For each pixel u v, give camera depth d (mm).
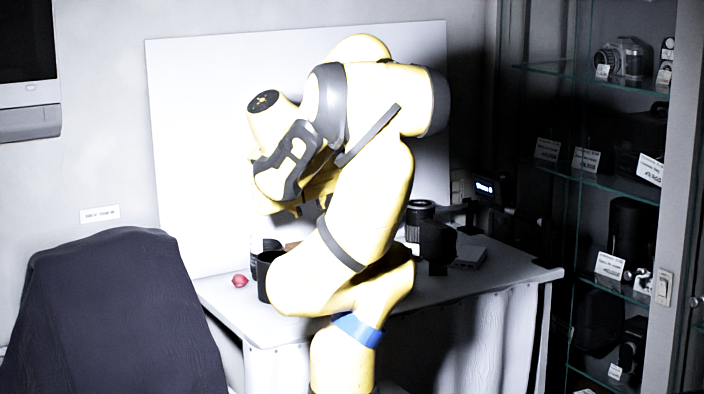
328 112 1264
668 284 2016
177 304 1882
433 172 2415
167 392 1790
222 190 2106
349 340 1494
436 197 2433
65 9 1855
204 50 2029
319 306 1441
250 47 2086
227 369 2267
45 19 1743
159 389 1786
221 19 2041
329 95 1258
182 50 2003
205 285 2069
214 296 2007
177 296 1892
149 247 1934
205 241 2104
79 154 1943
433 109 1303
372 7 2240
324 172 1823
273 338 1801
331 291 1421
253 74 2101
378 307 1485
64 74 1886
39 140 1891
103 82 1934
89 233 1996
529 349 2146
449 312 1974
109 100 1950
